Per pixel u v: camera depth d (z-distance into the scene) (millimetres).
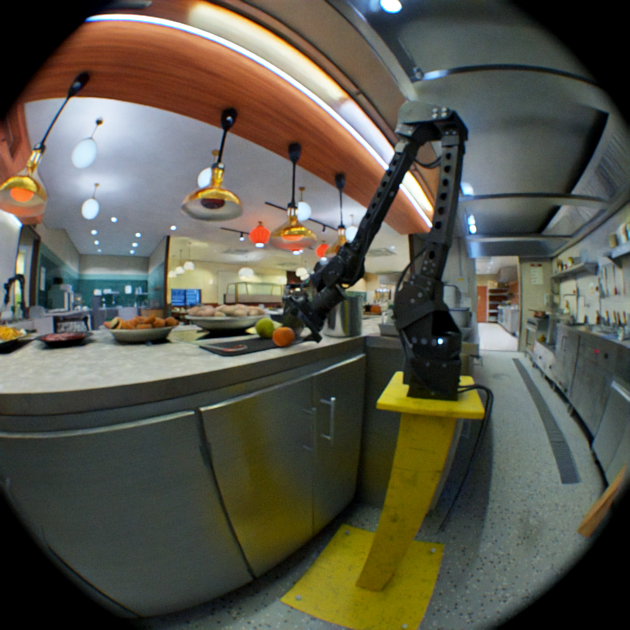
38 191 249
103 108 645
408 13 318
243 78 659
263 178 2379
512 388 1912
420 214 2434
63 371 237
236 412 419
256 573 388
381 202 420
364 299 13872
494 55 354
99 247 5019
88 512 127
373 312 2211
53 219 1734
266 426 478
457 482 867
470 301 4160
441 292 356
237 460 410
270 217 3721
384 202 435
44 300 2095
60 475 114
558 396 1330
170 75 498
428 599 214
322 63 810
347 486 800
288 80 711
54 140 542
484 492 706
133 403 277
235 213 1034
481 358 812
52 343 358
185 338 745
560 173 1054
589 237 1201
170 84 557
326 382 651
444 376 306
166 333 705
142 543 185
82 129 693
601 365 566
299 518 562
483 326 8085
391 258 7318
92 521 123
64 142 664
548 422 1033
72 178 1198
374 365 854
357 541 611
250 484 430
